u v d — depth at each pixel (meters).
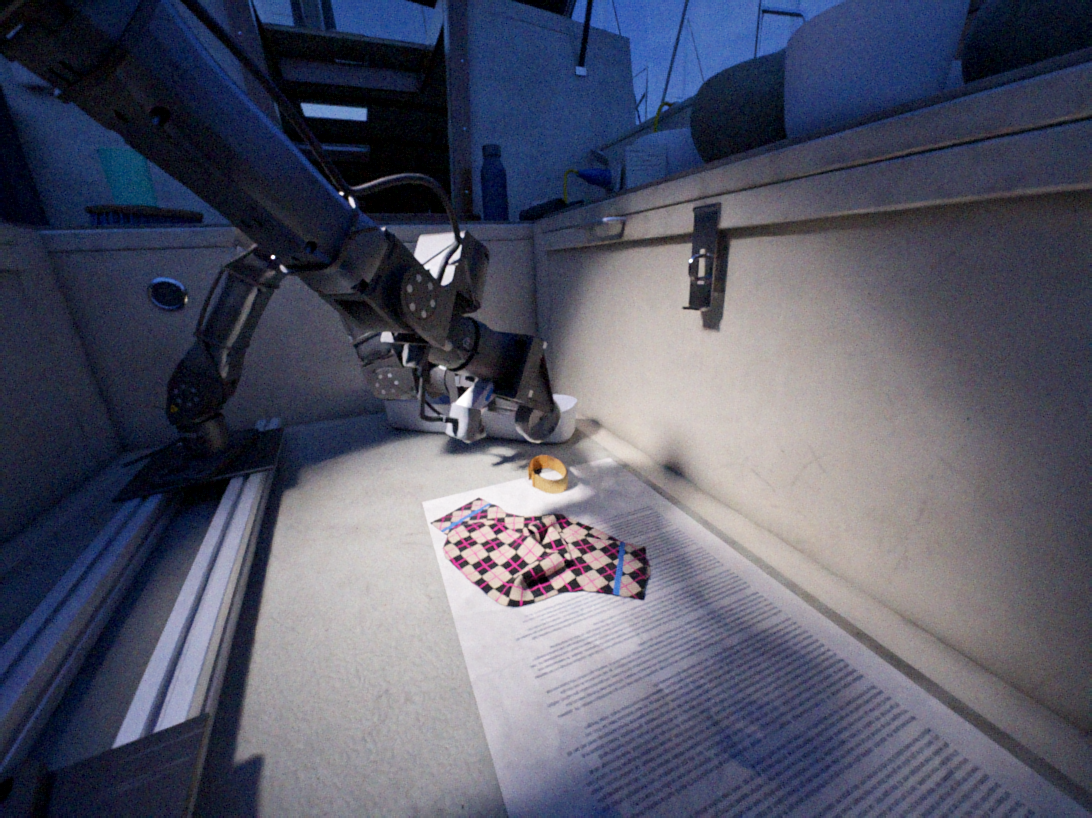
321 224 0.257
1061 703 0.279
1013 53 0.367
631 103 1.660
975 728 0.274
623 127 1.675
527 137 1.544
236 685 0.329
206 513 0.578
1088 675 0.265
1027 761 0.255
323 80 1.801
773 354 0.449
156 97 0.181
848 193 0.339
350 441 0.808
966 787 0.244
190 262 0.768
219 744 0.287
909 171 0.299
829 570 0.426
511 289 1.023
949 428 0.316
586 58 1.546
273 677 0.335
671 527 0.504
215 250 0.778
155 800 0.217
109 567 0.413
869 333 0.358
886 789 0.246
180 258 0.761
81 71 0.168
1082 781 0.243
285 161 0.233
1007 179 0.254
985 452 0.298
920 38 0.353
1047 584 0.277
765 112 0.519
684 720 0.290
